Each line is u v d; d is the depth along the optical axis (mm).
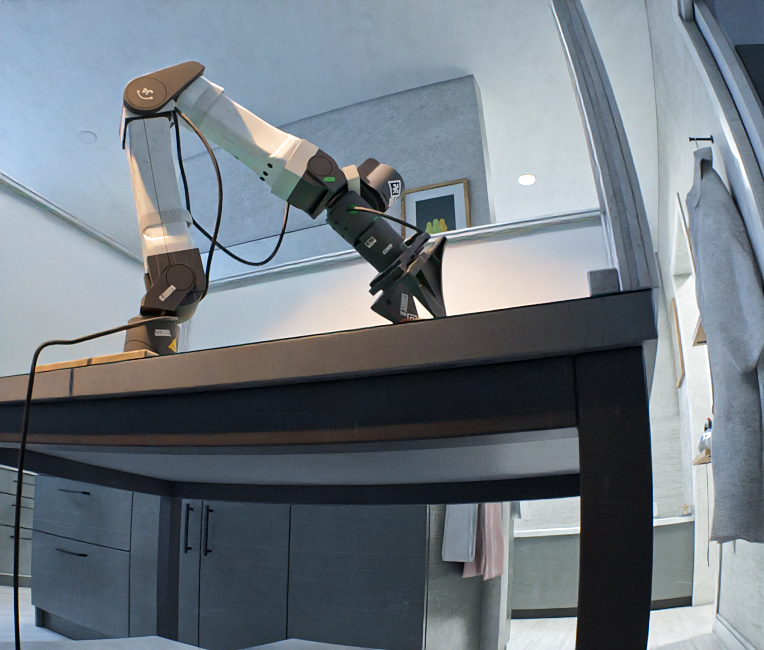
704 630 1979
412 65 2567
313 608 1481
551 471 999
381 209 813
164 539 1448
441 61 2527
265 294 1614
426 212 2454
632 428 309
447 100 2608
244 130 748
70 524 1984
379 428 382
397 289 830
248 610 1560
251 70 2617
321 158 760
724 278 1363
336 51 2495
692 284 3229
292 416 414
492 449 718
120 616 1752
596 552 295
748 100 1199
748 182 1228
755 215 1225
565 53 789
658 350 3946
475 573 1703
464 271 1370
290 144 757
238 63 2566
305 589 1510
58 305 1286
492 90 2692
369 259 792
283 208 2826
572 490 1056
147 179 675
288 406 418
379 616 1397
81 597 1856
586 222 1266
